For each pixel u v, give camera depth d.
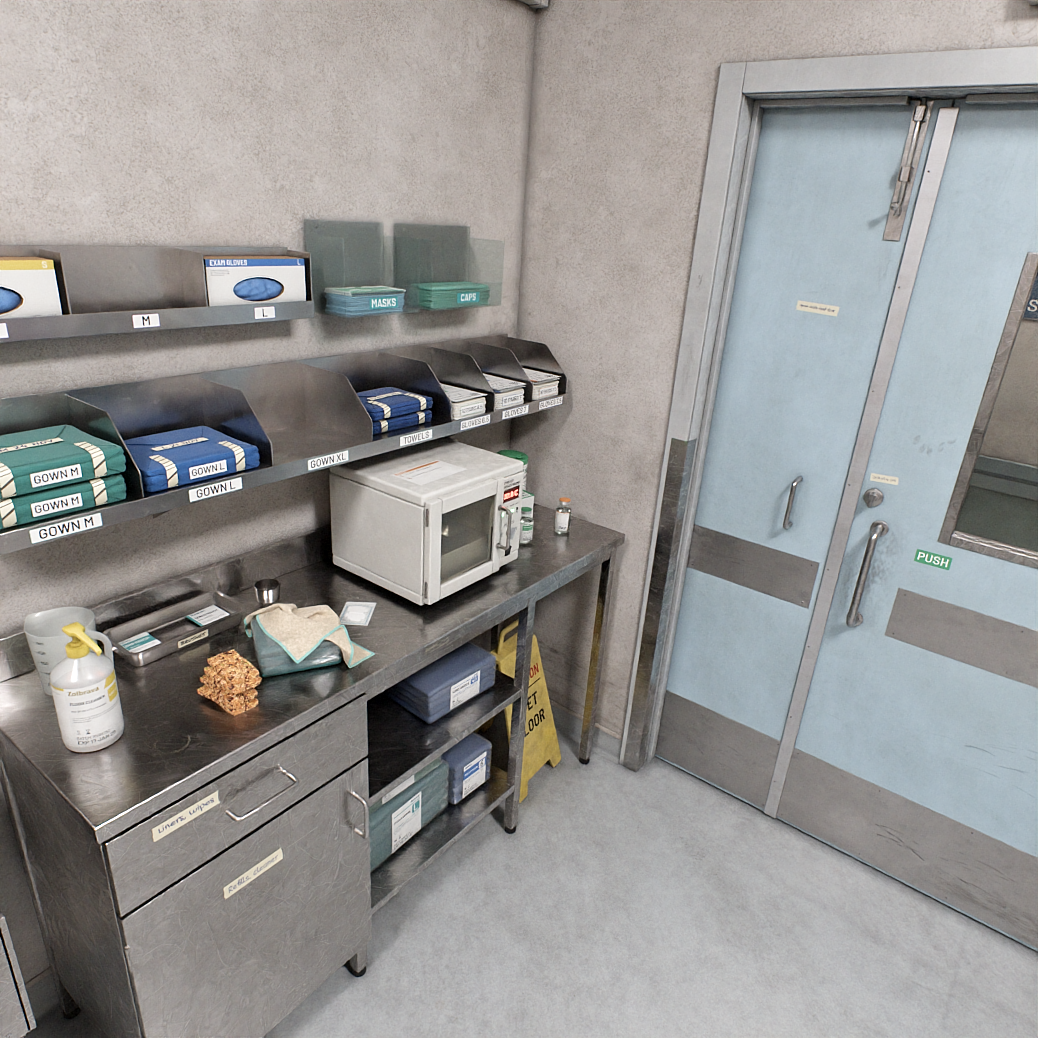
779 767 2.392
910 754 2.125
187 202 1.481
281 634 1.520
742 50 1.794
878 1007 1.889
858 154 1.796
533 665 2.504
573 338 2.309
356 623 1.720
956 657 1.975
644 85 1.961
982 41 1.518
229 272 1.506
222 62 1.457
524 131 2.192
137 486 1.318
